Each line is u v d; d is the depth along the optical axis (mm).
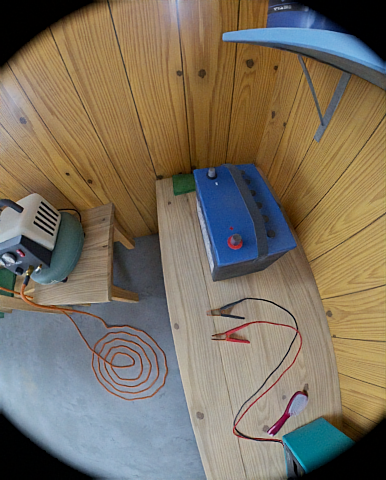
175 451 498
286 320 405
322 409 251
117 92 338
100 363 783
